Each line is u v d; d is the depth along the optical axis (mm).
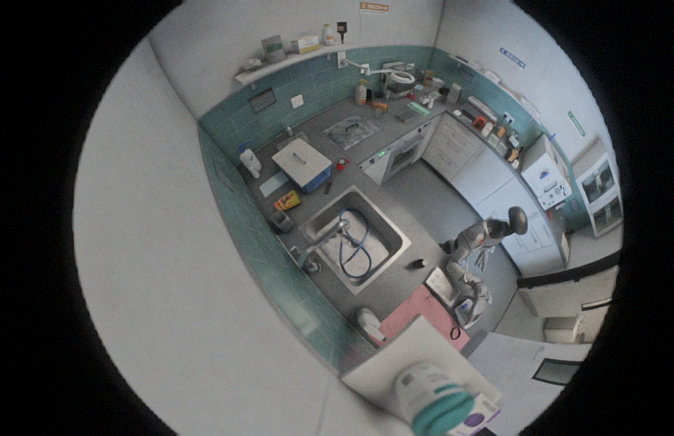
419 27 744
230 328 150
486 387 175
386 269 783
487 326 1349
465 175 1605
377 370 237
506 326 1296
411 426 91
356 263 971
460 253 670
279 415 79
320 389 173
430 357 239
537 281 1100
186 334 82
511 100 854
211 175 433
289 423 75
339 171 968
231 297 201
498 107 1058
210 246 237
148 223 106
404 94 1274
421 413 101
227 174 659
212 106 571
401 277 768
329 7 399
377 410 190
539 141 785
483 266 937
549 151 610
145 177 119
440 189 1965
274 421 67
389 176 1712
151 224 112
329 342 361
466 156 1434
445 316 687
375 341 664
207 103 533
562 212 864
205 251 213
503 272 1568
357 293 746
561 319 748
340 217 1002
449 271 696
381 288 753
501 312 1384
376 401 206
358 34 683
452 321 673
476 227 654
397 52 983
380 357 247
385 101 1229
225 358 103
